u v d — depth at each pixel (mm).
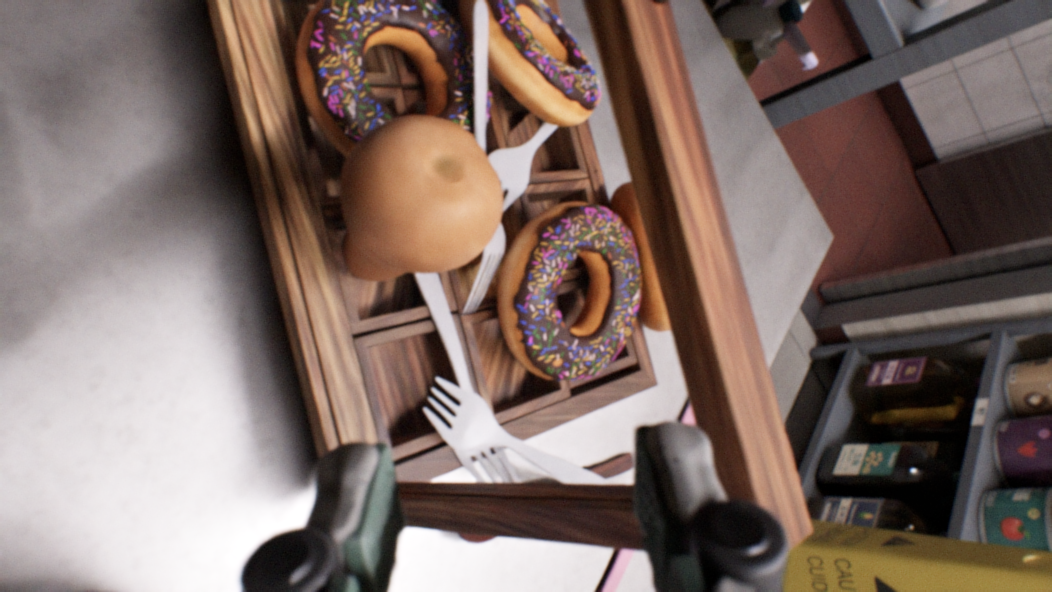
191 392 327
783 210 698
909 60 686
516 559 422
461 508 247
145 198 330
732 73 686
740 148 669
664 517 116
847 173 2740
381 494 127
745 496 164
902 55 686
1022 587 982
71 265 306
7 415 283
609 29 170
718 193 177
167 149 341
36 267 298
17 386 286
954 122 2978
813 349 2306
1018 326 1861
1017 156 2878
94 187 318
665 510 117
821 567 1188
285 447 349
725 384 163
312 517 122
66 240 307
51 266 302
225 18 322
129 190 327
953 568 1045
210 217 347
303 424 357
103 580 292
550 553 439
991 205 3051
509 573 417
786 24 844
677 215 165
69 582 285
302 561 111
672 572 110
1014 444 1636
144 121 336
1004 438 1659
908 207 3053
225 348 340
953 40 655
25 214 299
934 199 3168
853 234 2673
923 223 3125
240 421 338
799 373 2249
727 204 637
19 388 287
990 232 3123
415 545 383
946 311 2044
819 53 2785
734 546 109
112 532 297
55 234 305
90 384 302
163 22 351
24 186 301
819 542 1206
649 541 127
